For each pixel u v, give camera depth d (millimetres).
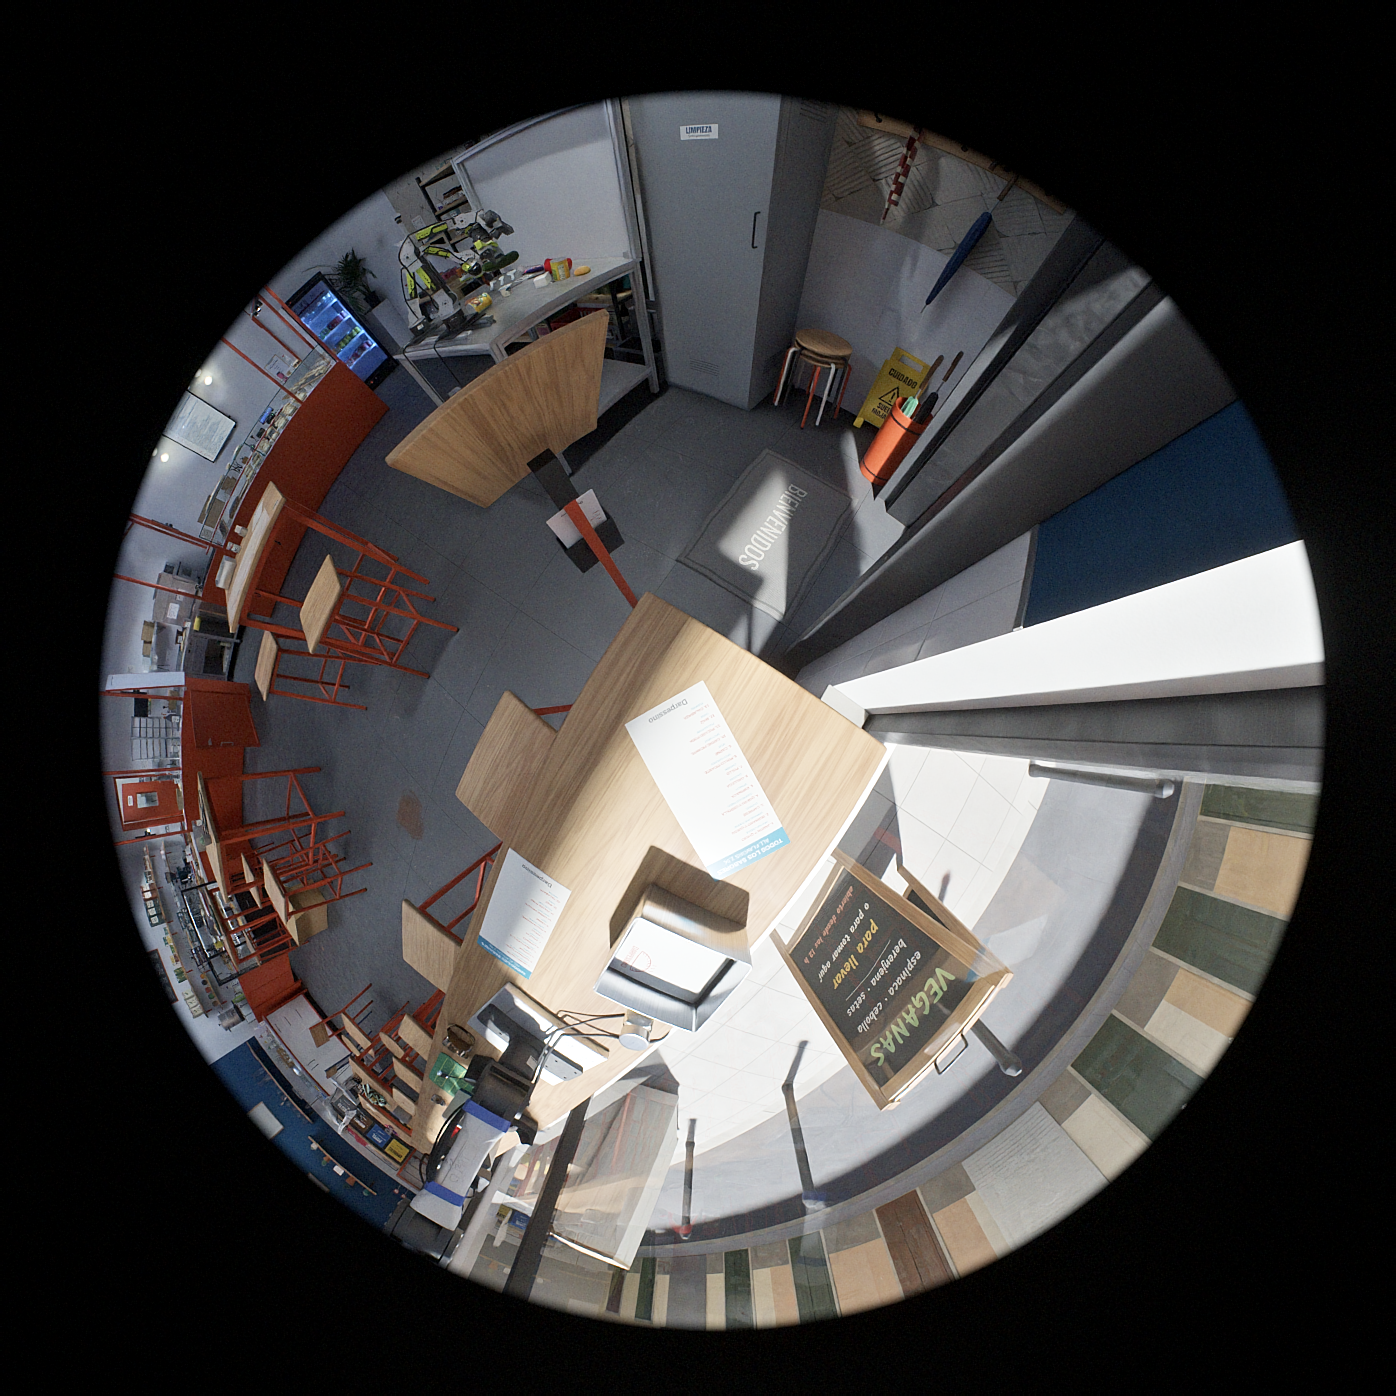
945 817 1374
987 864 1362
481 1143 118
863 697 707
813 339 930
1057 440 132
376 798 1372
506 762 638
